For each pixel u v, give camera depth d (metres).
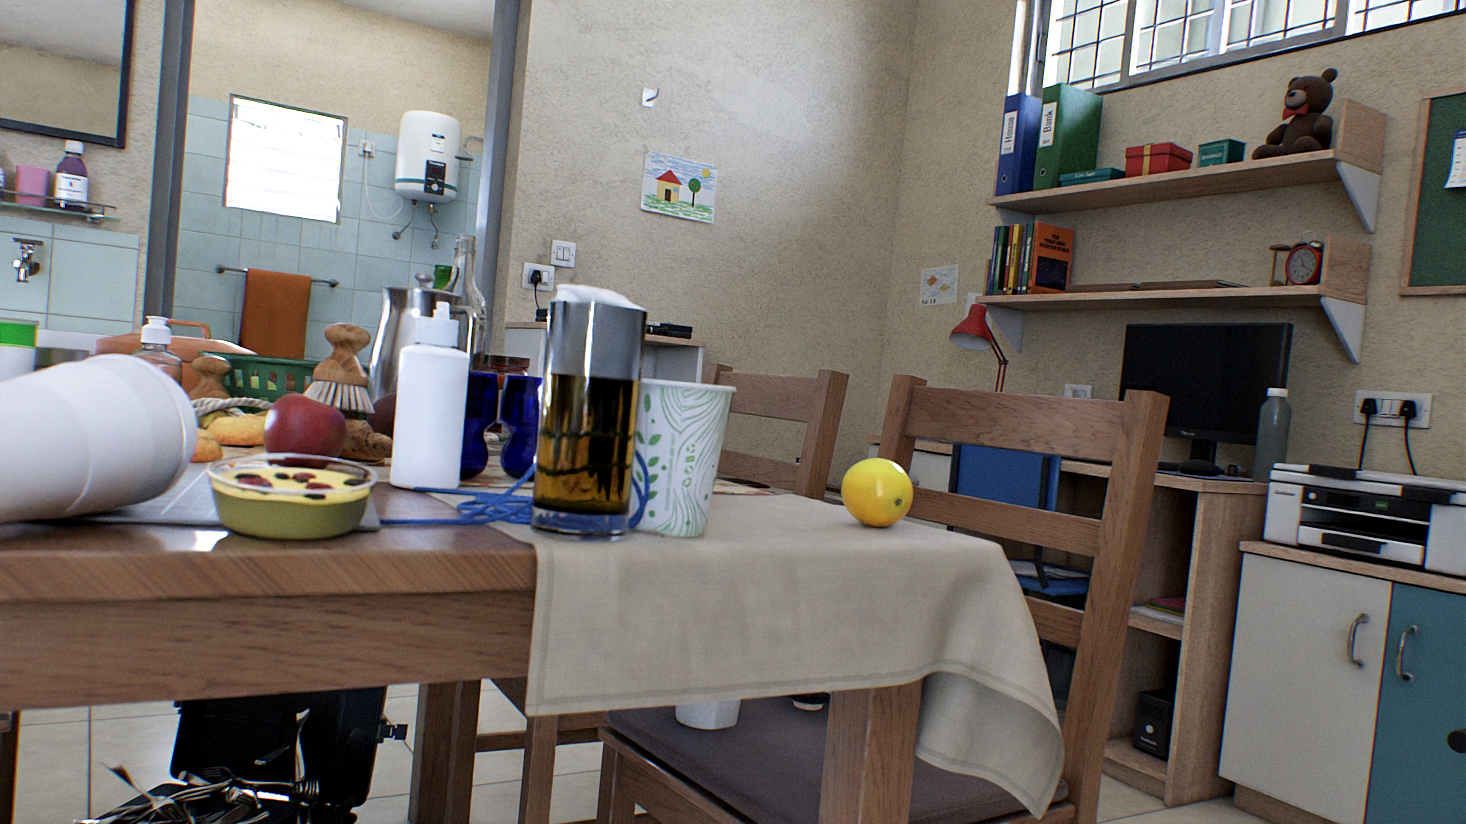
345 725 1.905
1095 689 1.204
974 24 3.935
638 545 0.685
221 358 1.284
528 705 0.641
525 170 3.428
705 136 3.767
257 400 1.204
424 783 1.904
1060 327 3.498
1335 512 2.394
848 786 0.866
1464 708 1.990
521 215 3.433
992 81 3.837
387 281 6.021
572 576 0.650
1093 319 3.385
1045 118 3.300
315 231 5.796
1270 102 2.915
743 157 3.857
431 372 0.862
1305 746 2.240
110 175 2.825
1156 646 2.696
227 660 0.602
